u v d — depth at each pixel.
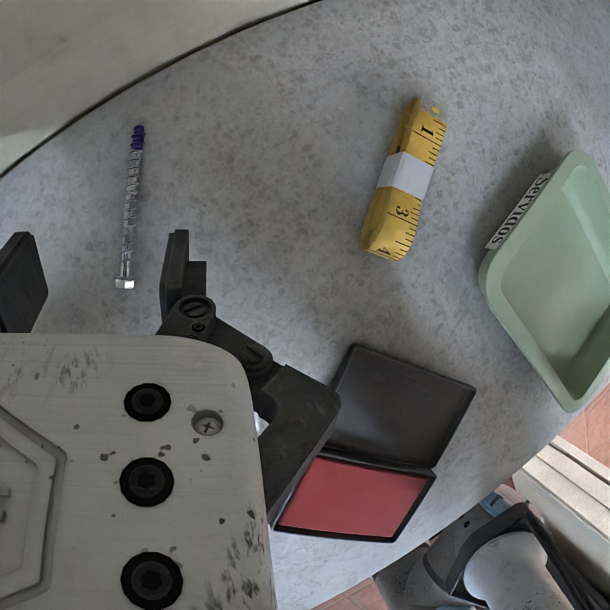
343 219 0.215
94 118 0.167
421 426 0.261
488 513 0.333
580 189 0.241
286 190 0.203
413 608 0.337
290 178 0.202
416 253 0.232
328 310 0.225
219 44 0.174
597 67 0.241
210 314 0.103
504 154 0.233
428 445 0.268
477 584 0.284
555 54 0.227
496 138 0.229
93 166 0.173
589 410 1.676
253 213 0.201
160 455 0.054
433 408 0.260
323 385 0.099
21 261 0.111
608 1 0.230
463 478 0.293
